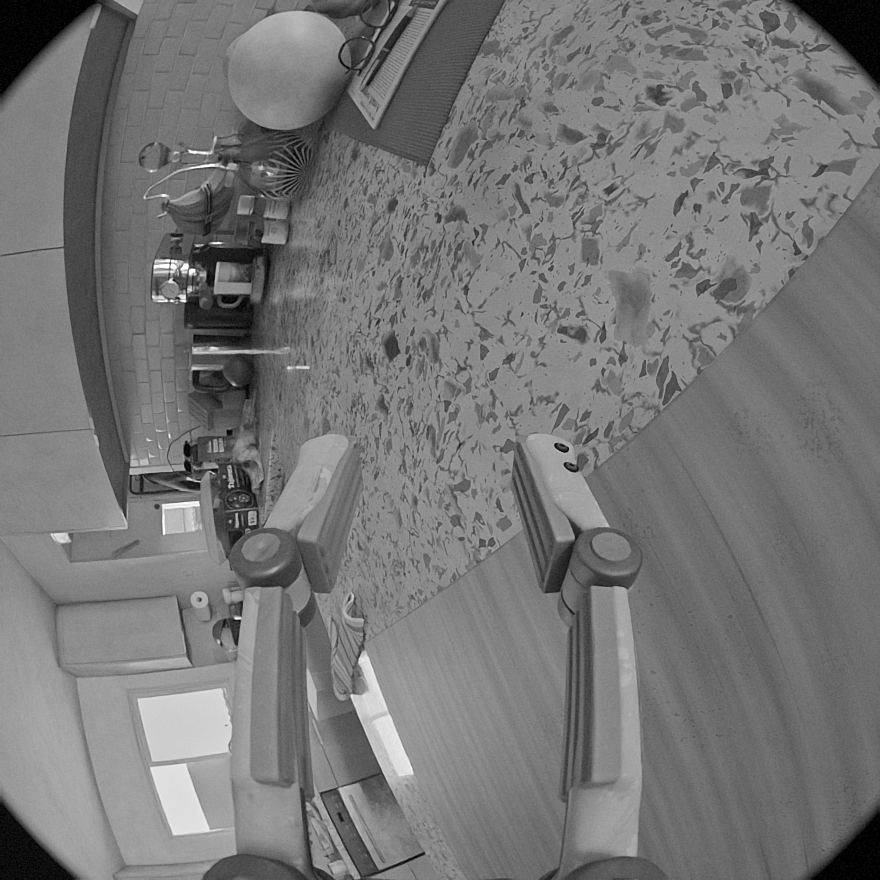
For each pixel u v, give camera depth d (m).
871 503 0.067
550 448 0.087
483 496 0.235
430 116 0.252
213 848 1.382
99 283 0.854
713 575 0.112
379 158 0.334
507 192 0.197
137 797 1.392
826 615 0.076
